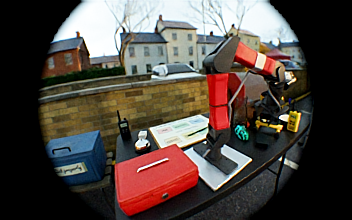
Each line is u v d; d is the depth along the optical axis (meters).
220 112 0.421
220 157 0.476
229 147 0.548
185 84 1.794
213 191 0.358
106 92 1.405
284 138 0.564
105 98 1.414
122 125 0.703
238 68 2.167
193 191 0.367
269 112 0.492
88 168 0.701
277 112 0.480
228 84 0.812
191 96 1.880
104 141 1.511
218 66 0.357
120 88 1.434
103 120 1.456
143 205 0.304
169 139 0.672
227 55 0.352
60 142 0.771
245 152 0.516
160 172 0.357
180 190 0.358
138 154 0.574
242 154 0.491
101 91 1.357
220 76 0.378
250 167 0.430
